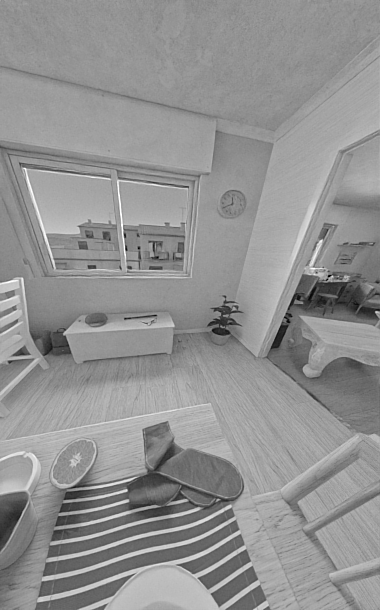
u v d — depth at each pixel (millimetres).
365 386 1288
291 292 1283
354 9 612
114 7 629
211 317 2013
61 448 344
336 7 609
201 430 389
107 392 1149
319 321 1552
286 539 375
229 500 278
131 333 1378
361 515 639
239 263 1741
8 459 308
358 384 1306
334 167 906
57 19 668
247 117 1110
